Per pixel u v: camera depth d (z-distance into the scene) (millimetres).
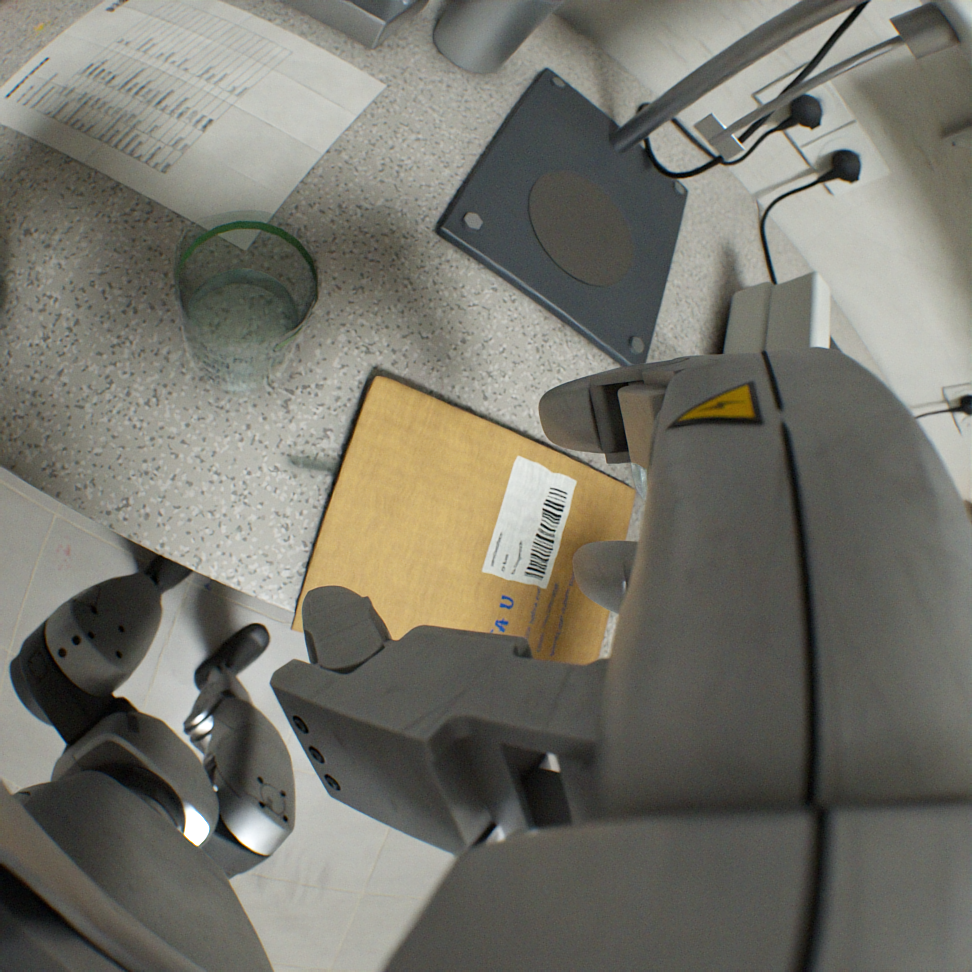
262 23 261
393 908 1072
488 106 353
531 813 63
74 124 199
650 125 368
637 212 408
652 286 405
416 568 285
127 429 220
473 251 322
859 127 397
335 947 970
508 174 342
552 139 369
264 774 444
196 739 627
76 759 272
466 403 318
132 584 478
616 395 142
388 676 68
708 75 303
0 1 124
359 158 295
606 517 358
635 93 455
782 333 389
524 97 363
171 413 232
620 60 460
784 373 60
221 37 246
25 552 784
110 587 427
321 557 260
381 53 309
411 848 1127
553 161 366
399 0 286
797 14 223
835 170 445
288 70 271
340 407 279
